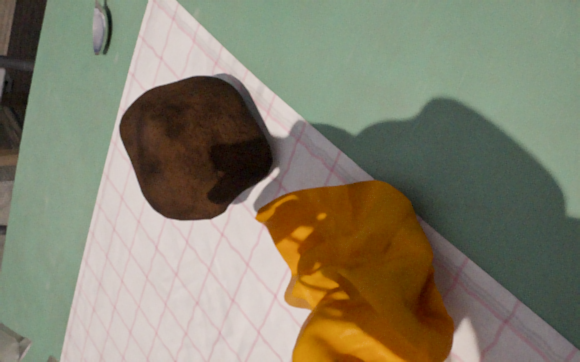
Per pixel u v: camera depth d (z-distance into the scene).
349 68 0.350
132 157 0.397
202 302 0.469
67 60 0.612
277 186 0.399
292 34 0.381
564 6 0.260
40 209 0.690
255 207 0.416
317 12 0.365
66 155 0.628
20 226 0.741
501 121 0.286
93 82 0.574
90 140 0.586
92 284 0.604
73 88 0.606
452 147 0.306
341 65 0.354
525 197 0.280
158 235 0.507
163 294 0.509
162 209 0.390
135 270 0.539
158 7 0.485
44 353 0.719
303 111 0.379
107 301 0.584
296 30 0.378
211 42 0.438
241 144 0.379
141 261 0.530
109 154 0.558
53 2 0.630
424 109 0.317
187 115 0.370
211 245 0.455
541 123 0.272
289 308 0.400
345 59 0.352
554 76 0.266
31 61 1.088
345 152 0.357
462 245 0.306
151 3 0.492
